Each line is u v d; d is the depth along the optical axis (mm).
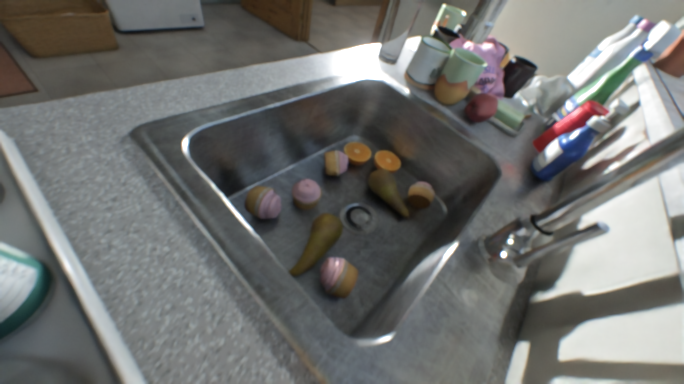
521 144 578
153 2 1894
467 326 270
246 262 249
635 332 181
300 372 209
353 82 549
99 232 234
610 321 203
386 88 592
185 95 380
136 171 282
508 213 407
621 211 297
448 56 567
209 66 1955
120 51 1782
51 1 1626
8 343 172
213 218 269
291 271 407
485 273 320
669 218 196
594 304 228
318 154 618
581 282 263
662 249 214
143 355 190
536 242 278
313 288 416
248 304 230
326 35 2965
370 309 417
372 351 231
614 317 203
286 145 512
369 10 4100
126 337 194
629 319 192
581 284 260
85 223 235
